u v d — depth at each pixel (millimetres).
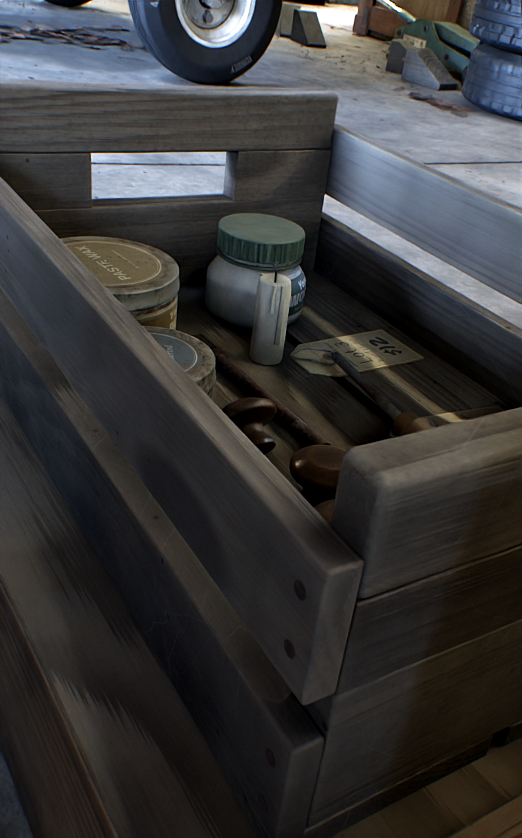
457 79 3034
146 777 296
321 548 215
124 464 354
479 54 2487
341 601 217
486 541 240
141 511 329
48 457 424
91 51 2413
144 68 2326
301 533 219
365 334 601
